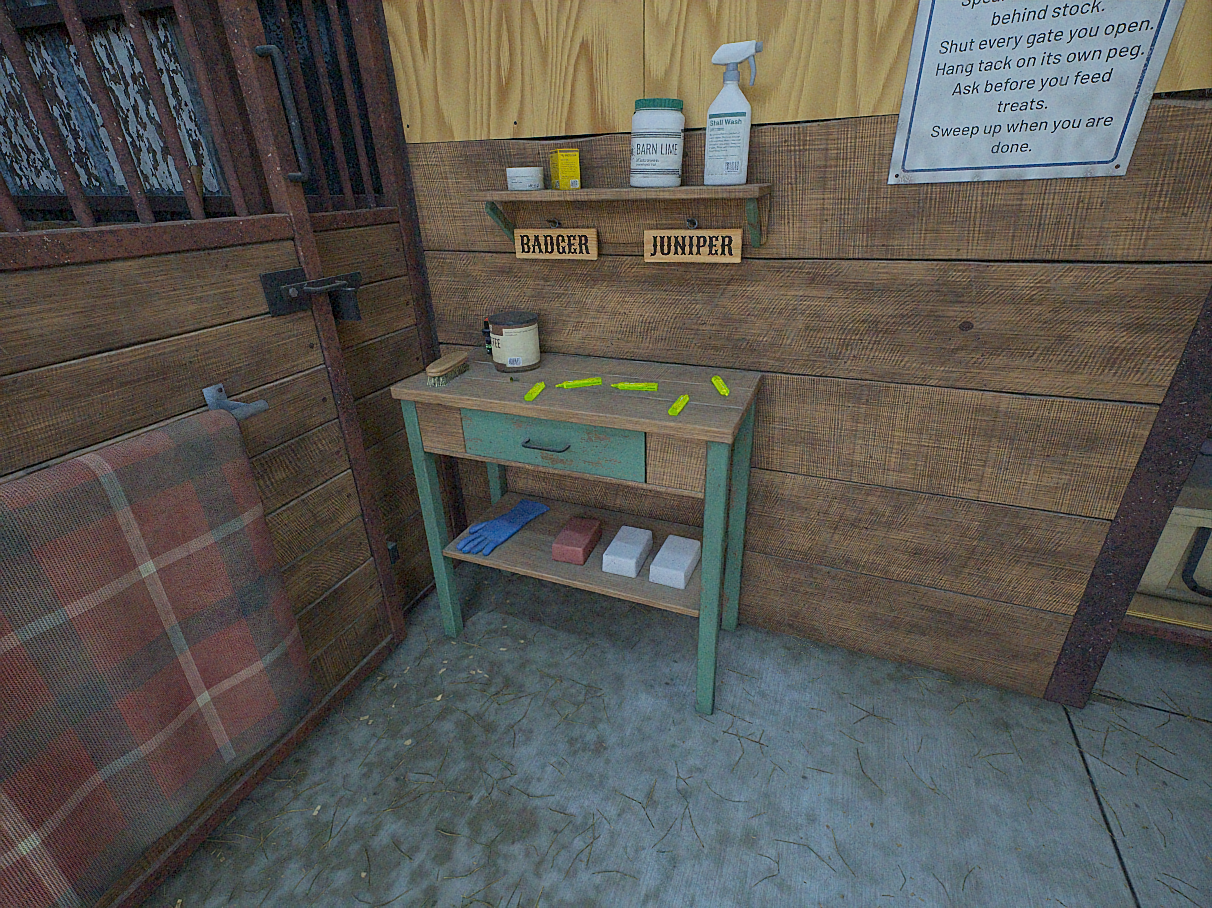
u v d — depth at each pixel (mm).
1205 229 1115
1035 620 1532
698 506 1777
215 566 1089
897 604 1660
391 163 1640
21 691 871
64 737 931
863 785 1401
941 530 1527
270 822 1367
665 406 1334
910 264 1309
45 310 929
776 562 1753
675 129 1264
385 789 1426
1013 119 1146
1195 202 1105
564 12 1367
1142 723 1542
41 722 899
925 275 1307
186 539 1040
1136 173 1117
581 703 1632
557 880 1234
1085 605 1466
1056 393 1306
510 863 1266
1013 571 1502
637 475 1356
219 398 1191
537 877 1240
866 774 1425
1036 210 1192
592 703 1631
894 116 1215
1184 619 1638
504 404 1396
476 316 1800
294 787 1441
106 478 920
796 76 1248
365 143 1777
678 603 1487
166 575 1024
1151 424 1266
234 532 1110
